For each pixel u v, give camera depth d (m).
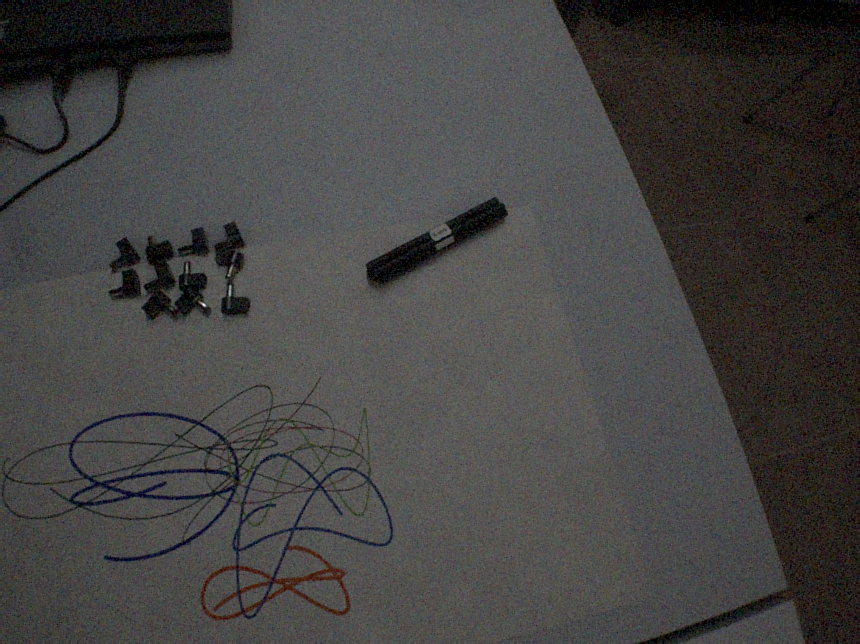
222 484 0.333
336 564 0.321
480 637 0.311
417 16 0.506
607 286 0.408
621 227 0.430
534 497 0.345
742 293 1.252
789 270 1.290
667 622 0.321
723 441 0.369
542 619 0.317
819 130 1.496
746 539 0.343
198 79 0.457
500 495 0.344
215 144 0.431
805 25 1.700
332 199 0.419
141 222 0.399
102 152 0.421
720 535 0.344
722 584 0.331
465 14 0.512
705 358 0.392
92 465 0.330
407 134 0.449
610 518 0.343
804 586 1.004
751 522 0.348
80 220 0.396
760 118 1.486
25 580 0.299
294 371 0.365
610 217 0.433
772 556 0.340
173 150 0.426
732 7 1.686
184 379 0.357
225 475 0.336
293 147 0.435
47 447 0.331
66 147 0.421
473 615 0.316
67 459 0.330
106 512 0.320
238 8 0.495
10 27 0.420
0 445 0.328
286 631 0.304
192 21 0.451
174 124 0.437
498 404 0.367
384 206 0.420
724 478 0.359
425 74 0.477
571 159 0.452
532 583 0.325
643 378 0.382
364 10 0.504
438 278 0.400
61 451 0.331
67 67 0.431
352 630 0.308
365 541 0.327
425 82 0.473
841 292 1.280
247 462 0.340
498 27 0.509
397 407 0.361
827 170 1.436
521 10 0.521
